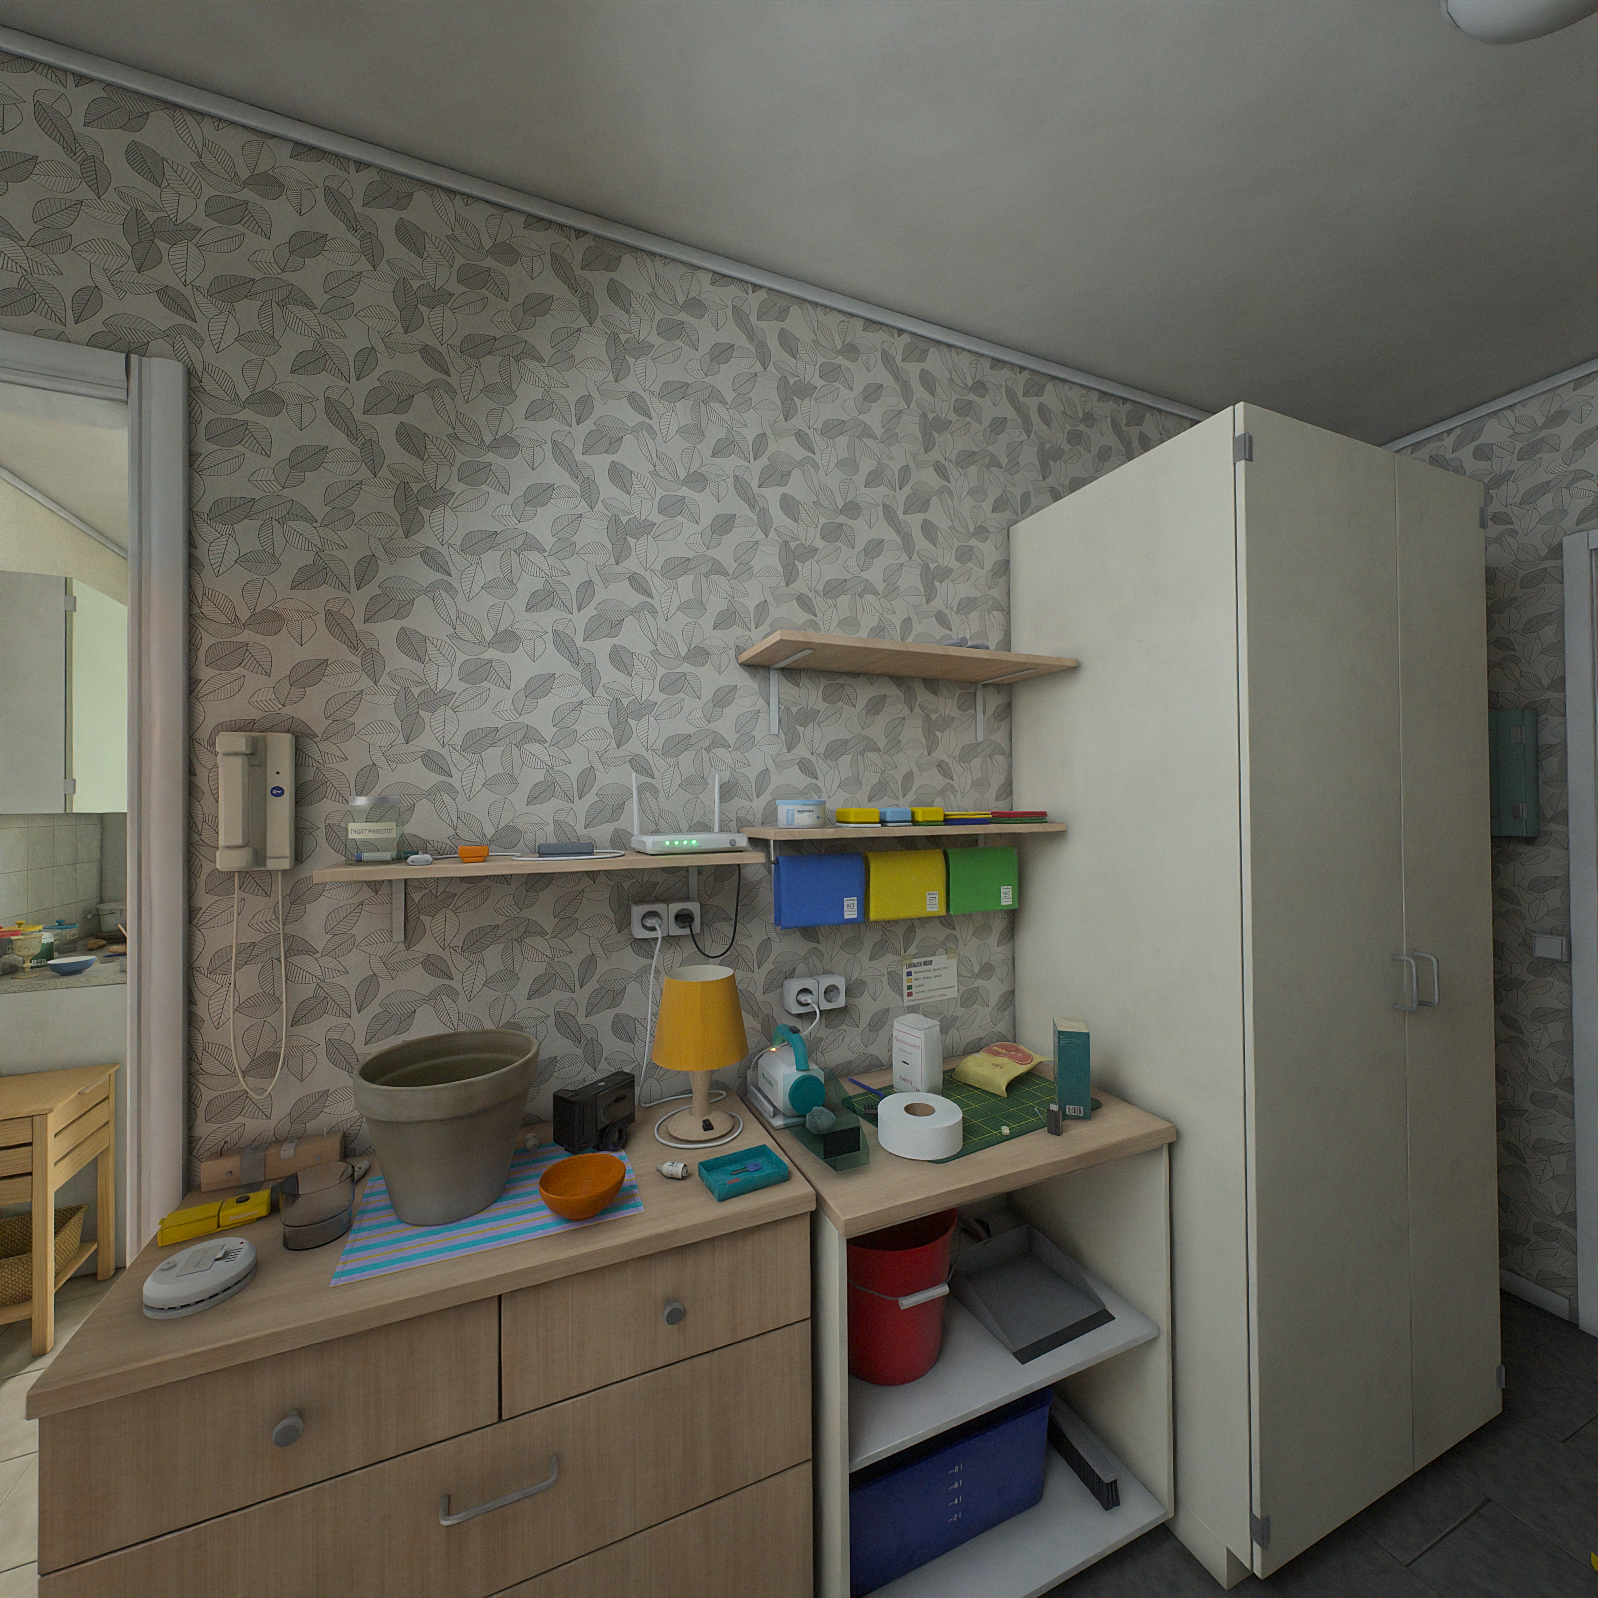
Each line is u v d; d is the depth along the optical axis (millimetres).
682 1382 984
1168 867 1331
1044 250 1433
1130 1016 1413
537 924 1288
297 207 1154
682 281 1415
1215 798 1242
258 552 1126
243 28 1012
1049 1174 1170
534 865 1092
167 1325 788
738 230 1376
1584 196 1316
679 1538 979
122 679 2379
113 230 1059
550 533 1306
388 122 1153
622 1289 953
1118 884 1439
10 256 1012
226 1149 1099
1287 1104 1218
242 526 1118
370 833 1050
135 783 1051
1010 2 988
